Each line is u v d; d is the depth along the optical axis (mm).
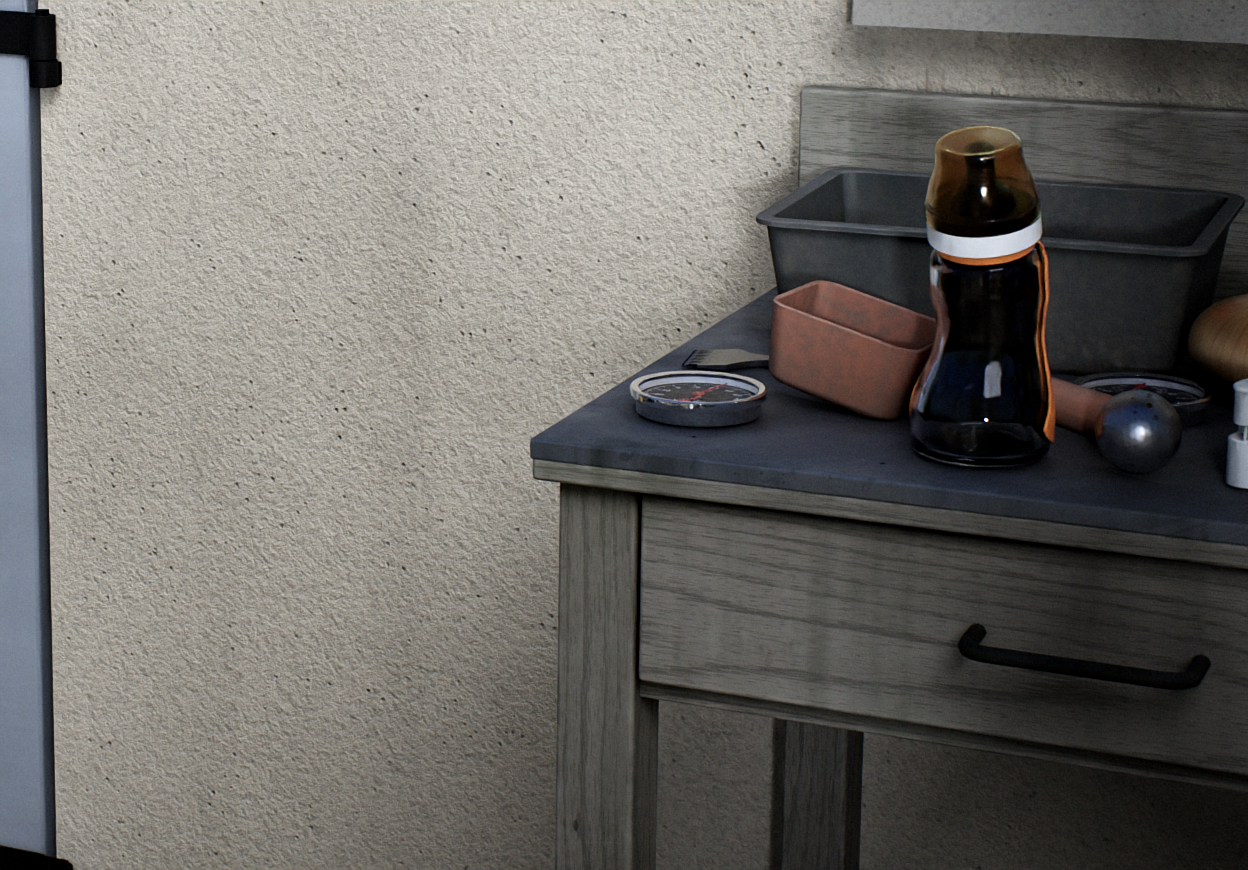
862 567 1506
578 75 2125
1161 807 2019
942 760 2086
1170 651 1440
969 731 1495
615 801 1597
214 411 2315
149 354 2334
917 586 1494
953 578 1485
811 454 1530
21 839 2476
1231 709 1431
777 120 2062
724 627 1547
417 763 2284
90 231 2340
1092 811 2042
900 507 1479
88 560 2394
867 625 1510
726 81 2075
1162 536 1421
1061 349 1691
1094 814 2041
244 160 2264
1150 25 1890
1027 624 1471
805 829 2019
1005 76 1983
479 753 2257
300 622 2311
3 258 2385
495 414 2202
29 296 2380
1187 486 1464
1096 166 1881
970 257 1475
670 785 2187
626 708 1585
